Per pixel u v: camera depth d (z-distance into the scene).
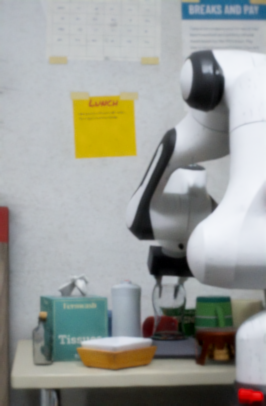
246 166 1.494
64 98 2.388
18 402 2.359
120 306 2.105
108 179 2.392
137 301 2.114
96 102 2.393
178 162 1.834
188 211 1.933
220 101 1.618
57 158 2.382
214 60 1.610
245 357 1.462
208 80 1.598
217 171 2.416
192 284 2.403
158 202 1.916
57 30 2.389
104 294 2.384
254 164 1.488
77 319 1.949
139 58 2.405
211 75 1.597
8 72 2.377
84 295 2.006
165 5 2.415
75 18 2.394
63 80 2.388
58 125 2.385
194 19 2.420
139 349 1.843
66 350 1.941
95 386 1.767
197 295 2.404
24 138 2.377
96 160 2.390
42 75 2.384
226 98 1.599
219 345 1.838
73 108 2.388
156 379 1.776
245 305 2.270
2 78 2.376
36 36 2.385
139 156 2.400
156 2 2.413
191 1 2.420
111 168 2.393
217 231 1.457
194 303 2.403
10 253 2.367
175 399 2.392
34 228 2.373
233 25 2.428
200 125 1.778
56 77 2.387
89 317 1.956
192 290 2.403
